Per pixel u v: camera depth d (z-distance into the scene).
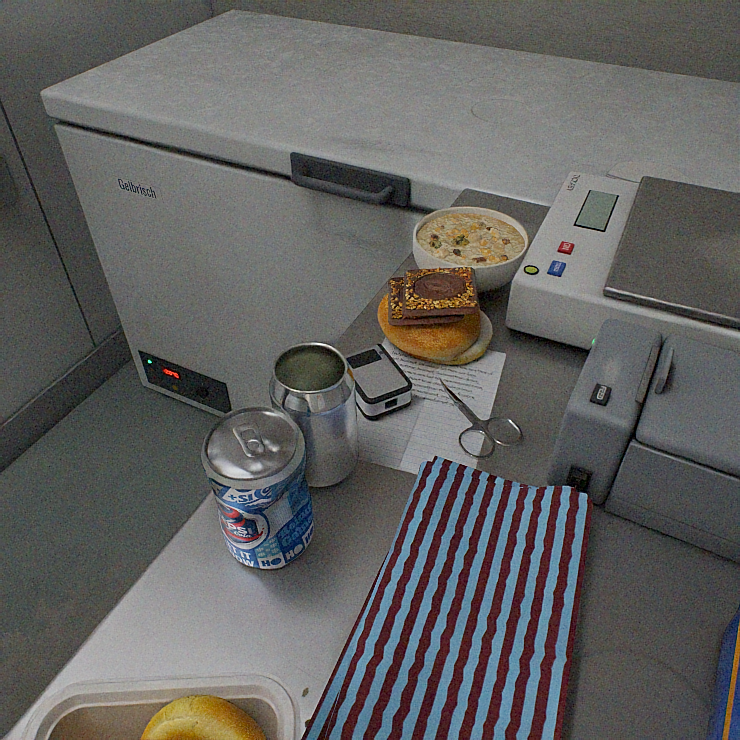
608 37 1.464
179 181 1.286
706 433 0.456
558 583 0.463
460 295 0.631
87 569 1.489
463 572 0.476
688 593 0.475
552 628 0.438
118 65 1.409
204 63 1.414
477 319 0.656
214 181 1.242
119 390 1.915
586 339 0.648
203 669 0.438
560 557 0.477
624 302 0.611
